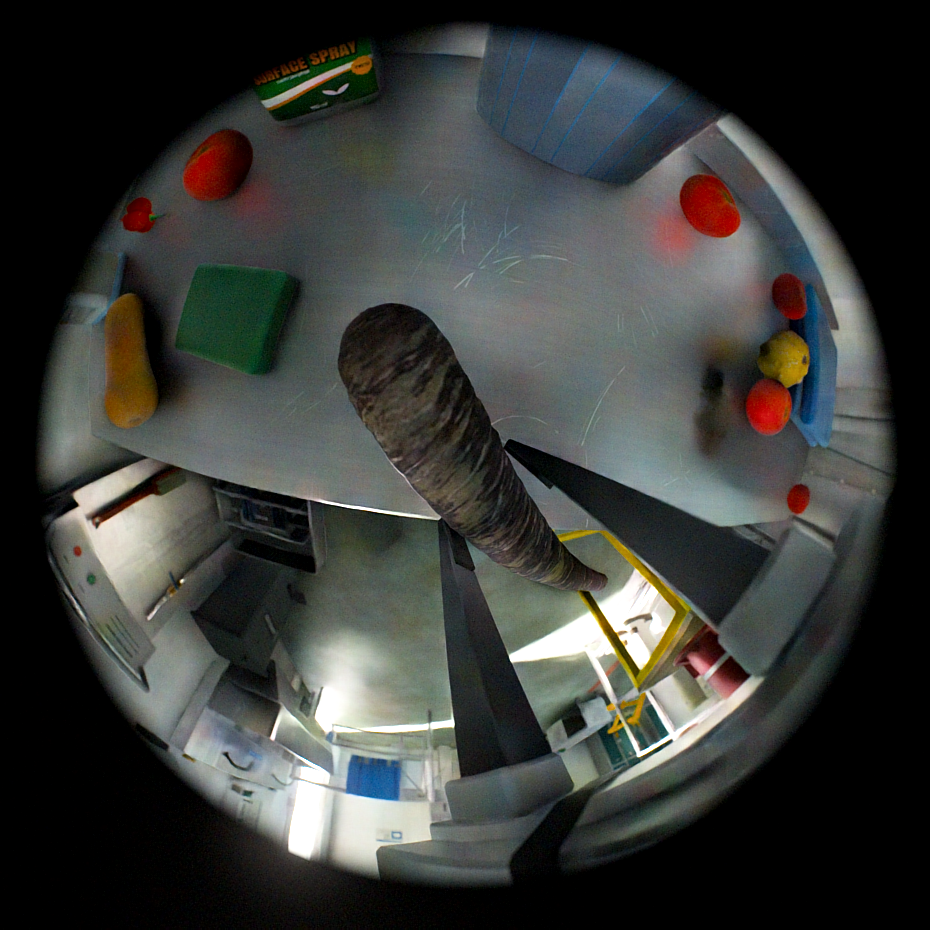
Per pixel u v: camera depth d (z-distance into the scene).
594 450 0.174
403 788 1.465
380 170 0.102
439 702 1.695
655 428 0.175
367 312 0.062
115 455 0.290
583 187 0.116
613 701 1.069
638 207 0.121
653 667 0.353
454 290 0.136
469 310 0.141
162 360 0.113
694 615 0.281
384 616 1.285
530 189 0.117
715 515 0.218
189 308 0.093
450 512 0.085
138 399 0.089
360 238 0.119
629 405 0.167
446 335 0.144
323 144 0.083
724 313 0.151
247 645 0.589
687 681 0.713
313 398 0.145
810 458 0.322
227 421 0.140
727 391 0.173
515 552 0.098
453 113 0.086
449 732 2.039
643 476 0.186
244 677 0.625
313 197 0.102
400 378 0.063
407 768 1.919
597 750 2.070
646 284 0.142
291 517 0.943
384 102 0.072
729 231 0.089
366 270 0.126
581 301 0.144
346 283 0.127
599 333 0.151
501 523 0.089
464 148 0.101
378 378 0.062
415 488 0.084
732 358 0.165
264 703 0.562
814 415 0.139
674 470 0.189
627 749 1.854
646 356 0.158
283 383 0.139
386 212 0.115
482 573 1.247
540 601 1.361
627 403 0.166
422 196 0.114
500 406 0.159
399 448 0.072
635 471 0.183
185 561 0.571
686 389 0.168
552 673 1.694
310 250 0.116
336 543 1.122
